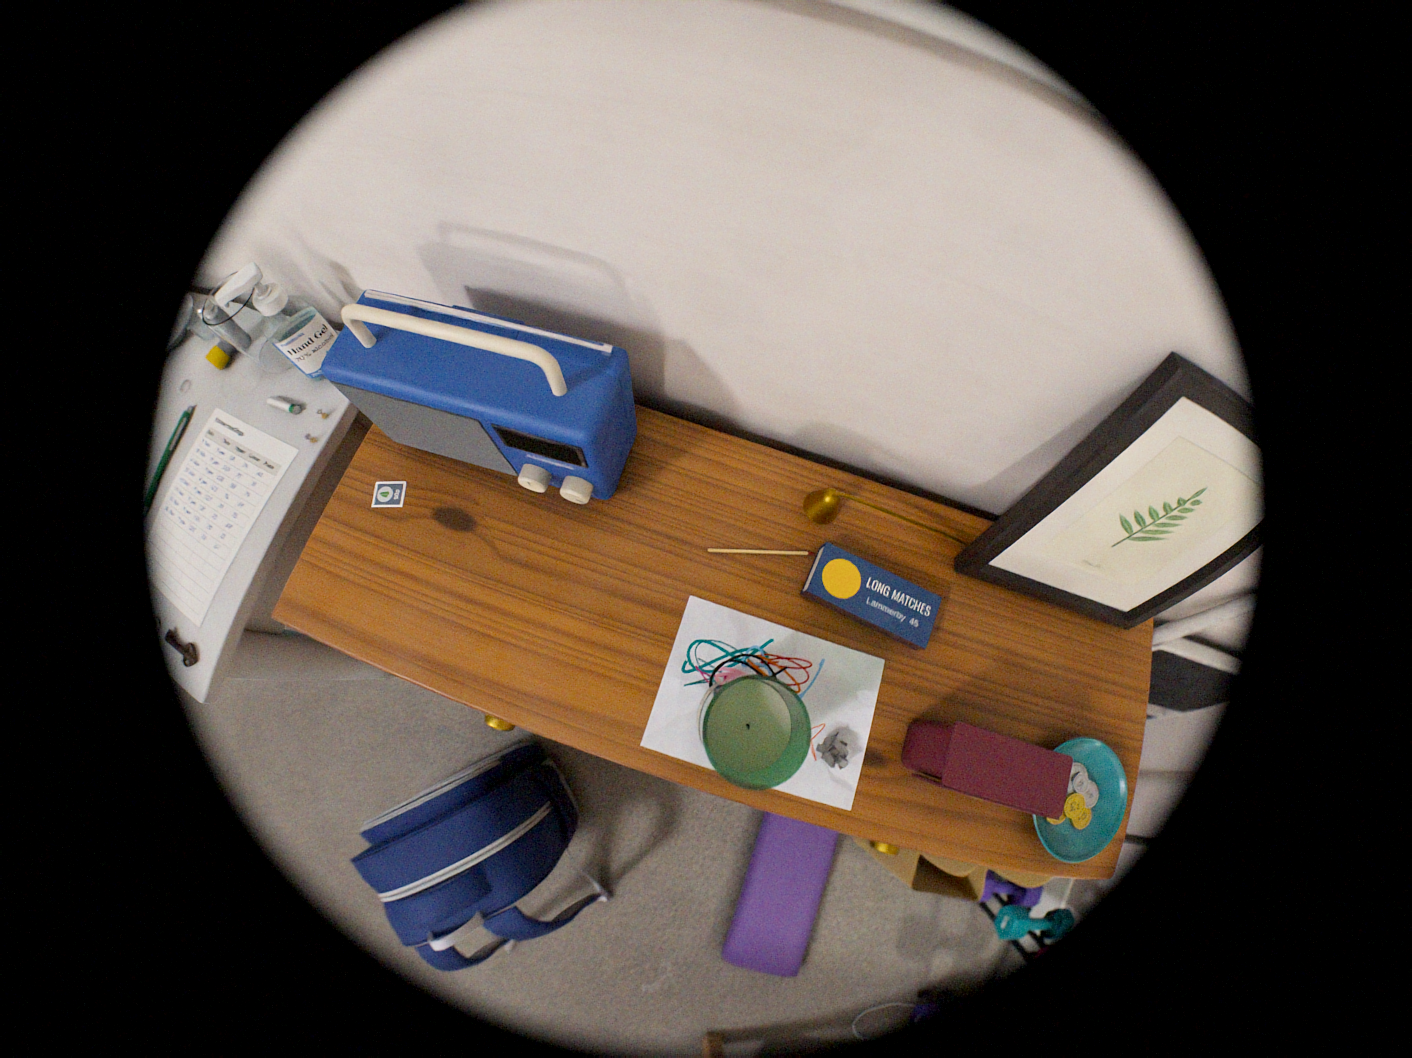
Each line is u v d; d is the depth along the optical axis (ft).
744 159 0.786
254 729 3.337
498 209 1.049
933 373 1.114
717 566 1.406
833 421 1.427
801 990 3.085
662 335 1.309
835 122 0.681
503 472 1.390
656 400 1.639
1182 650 1.830
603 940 3.126
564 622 1.324
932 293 0.914
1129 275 0.717
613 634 1.323
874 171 0.734
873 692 1.324
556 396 1.067
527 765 3.191
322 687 3.510
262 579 1.451
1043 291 0.818
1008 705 1.337
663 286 1.136
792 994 3.072
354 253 1.349
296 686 3.489
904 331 1.029
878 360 1.137
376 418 1.240
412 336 1.092
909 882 2.571
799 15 0.553
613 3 0.592
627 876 3.288
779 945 3.033
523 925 2.172
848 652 1.355
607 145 0.831
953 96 0.587
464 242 1.184
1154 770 2.793
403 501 1.396
